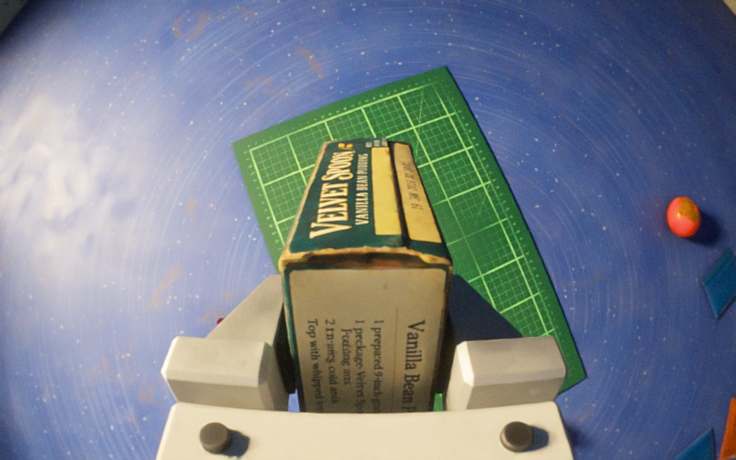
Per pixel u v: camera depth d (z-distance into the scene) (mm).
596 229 525
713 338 503
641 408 480
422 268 81
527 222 522
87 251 487
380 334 87
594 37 589
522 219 520
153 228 498
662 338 500
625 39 595
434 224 94
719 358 497
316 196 106
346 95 543
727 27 638
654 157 553
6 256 476
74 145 514
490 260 508
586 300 506
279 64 549
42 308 467
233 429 67
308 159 522
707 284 513
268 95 539
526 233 517
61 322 466
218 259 495
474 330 95
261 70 546
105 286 480
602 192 536
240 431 67
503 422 70
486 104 551
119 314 474
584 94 565
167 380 77
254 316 98
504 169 534
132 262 488
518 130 546
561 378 79
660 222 533
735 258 530
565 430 68
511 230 517
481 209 520
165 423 451
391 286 82
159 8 564
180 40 552
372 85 548
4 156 505
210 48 551
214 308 484
